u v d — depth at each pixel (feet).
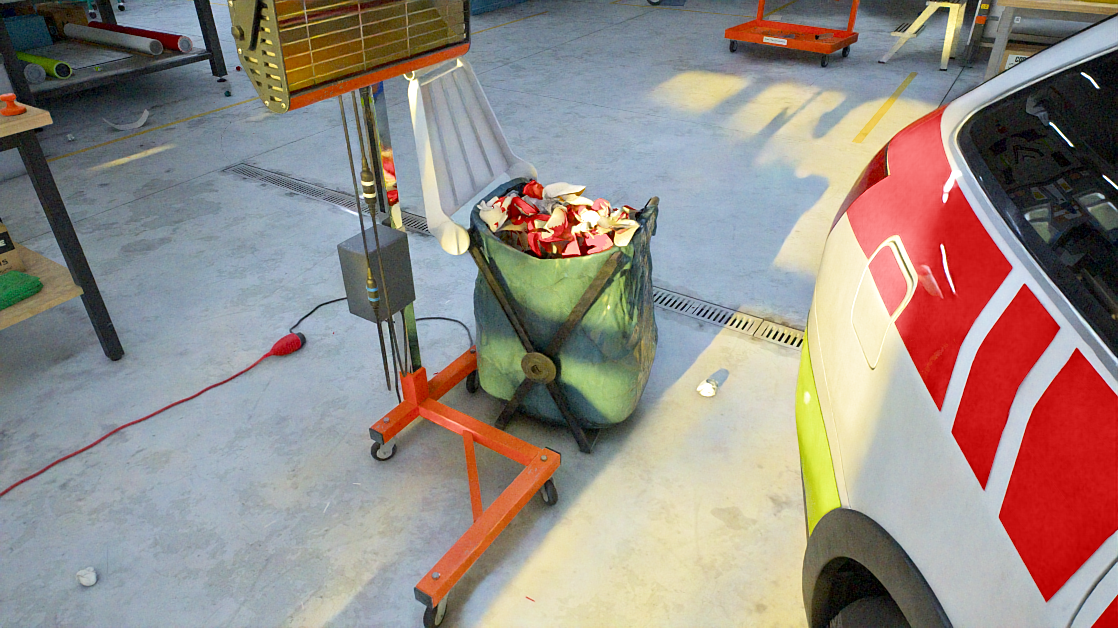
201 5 16.899
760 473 6.430
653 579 5.506
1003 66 17.657
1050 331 2.273
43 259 7.969
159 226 10.918
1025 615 1.994
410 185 12.143
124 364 7.938
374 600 5.381
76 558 5.733
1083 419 2.021
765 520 5.977
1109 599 1.758
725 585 5.452
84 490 6.353
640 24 23.267
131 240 10.529
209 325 8.581
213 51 17.474
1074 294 2.288
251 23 3.350
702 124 14.661
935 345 2.684
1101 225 3.120
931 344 2.709
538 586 5.467
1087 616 1.797
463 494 6.264
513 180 6.688
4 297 7.049
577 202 6.155
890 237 3.357
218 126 14.965
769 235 10.399
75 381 7.689
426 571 5.594
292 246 10.297
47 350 8.184
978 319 2.547
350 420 7.104
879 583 3.982
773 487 6.286
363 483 6.388
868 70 18.102
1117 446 1.906
